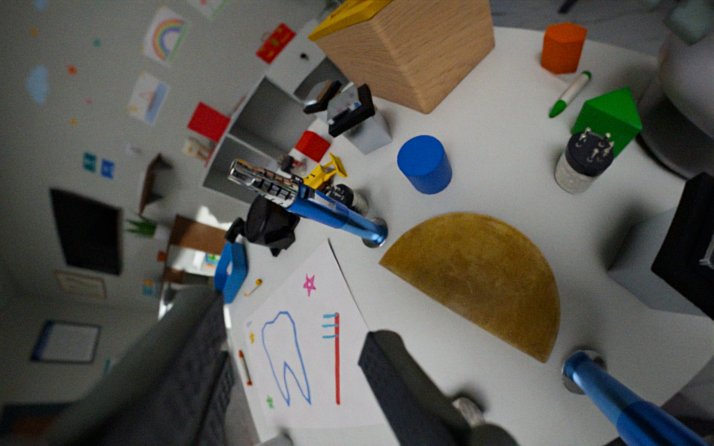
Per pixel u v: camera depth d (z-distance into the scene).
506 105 0.133
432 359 0.120
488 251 0.100
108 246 0.877
